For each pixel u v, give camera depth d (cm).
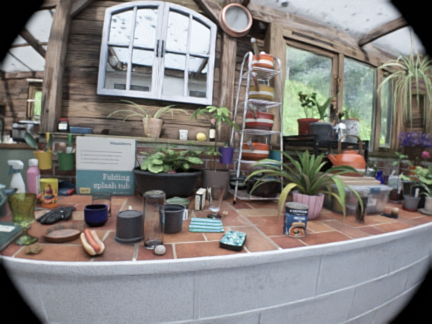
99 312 52.2
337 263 73.6
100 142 114.0
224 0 149.7
